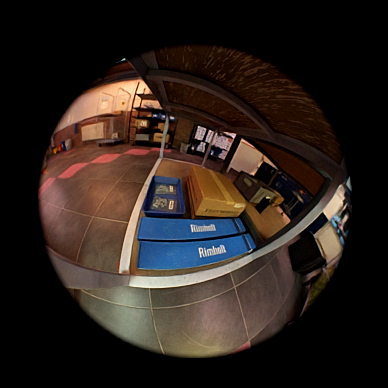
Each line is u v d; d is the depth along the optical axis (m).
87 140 1.264
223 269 0.281
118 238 0.369
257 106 0.154
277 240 0.247
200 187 0.373
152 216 0.367
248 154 1.621
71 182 0.370
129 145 1.800
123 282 0.123
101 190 0.536
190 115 0.648
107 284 0.065
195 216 0.394
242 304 0.248
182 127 2.269
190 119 0.739
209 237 0.311
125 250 0.223
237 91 0.126
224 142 2.275
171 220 0.313
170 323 0.136
